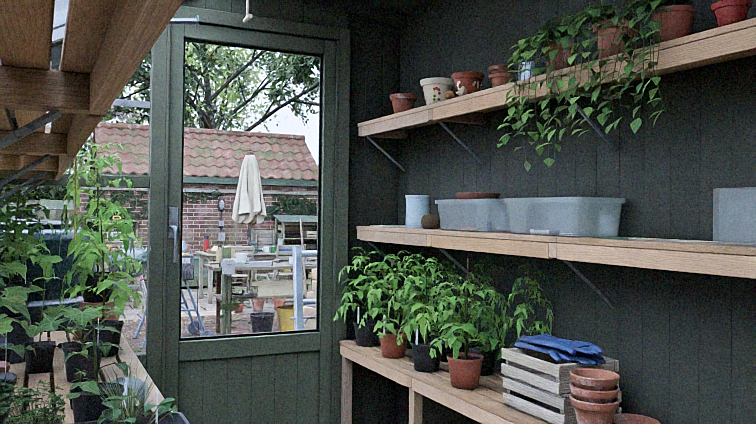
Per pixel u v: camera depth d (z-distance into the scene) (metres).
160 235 2.906
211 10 3.005
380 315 3.399
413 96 3.105
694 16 1.901
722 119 1.817
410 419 2.641
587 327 2.250
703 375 1.855
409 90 3.367
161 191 2.909
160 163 2.908
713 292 1.832
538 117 2.491
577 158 2.305
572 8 2.339
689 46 1.614
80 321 1.872
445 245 2.567
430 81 2.818
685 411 1.905
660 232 1.992
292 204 13.462
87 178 2.693
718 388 1.814
